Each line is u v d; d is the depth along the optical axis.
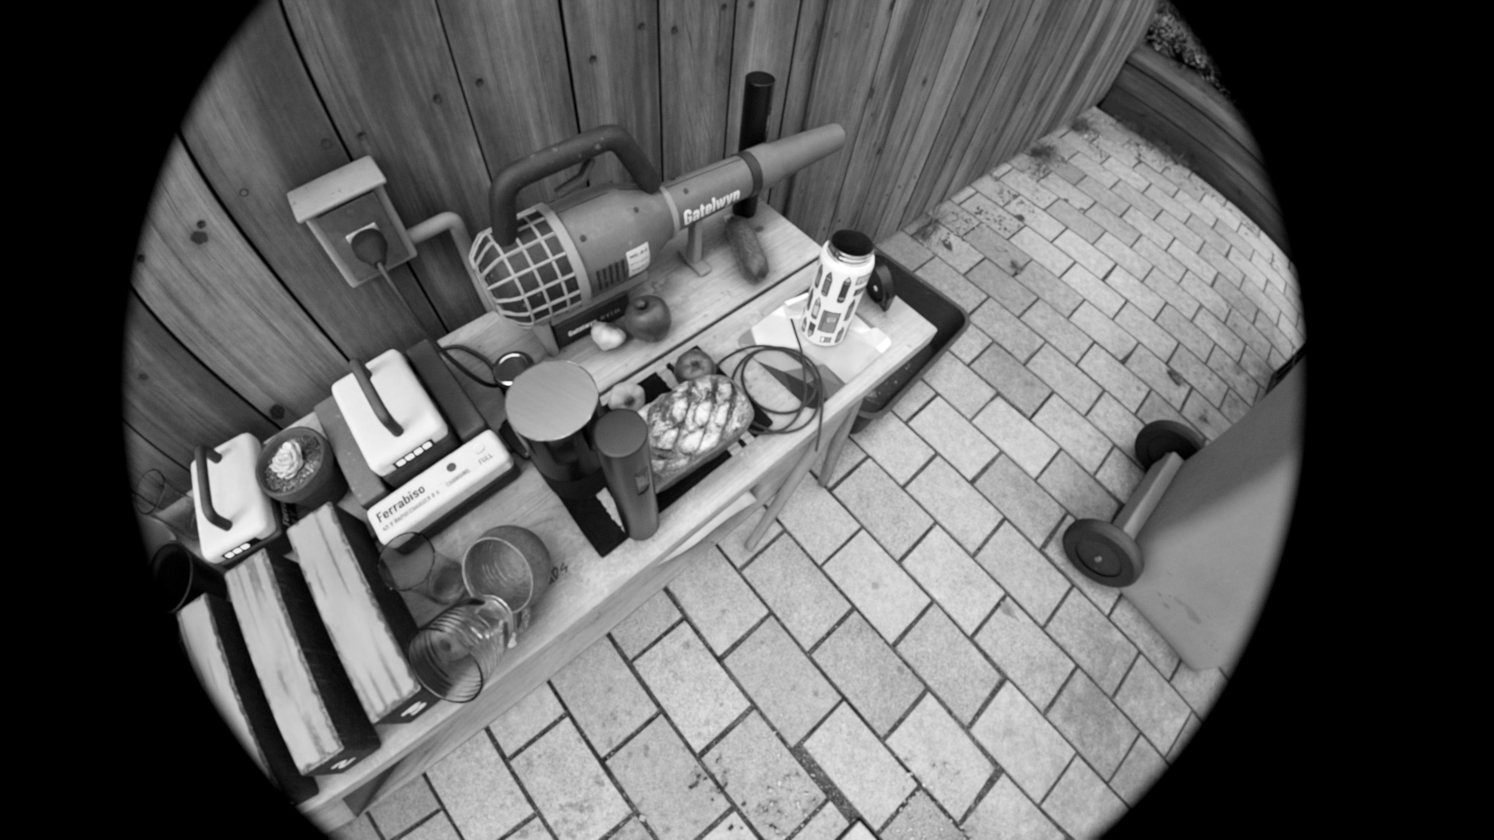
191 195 0.426
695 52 0.737
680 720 1.046
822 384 0.736
